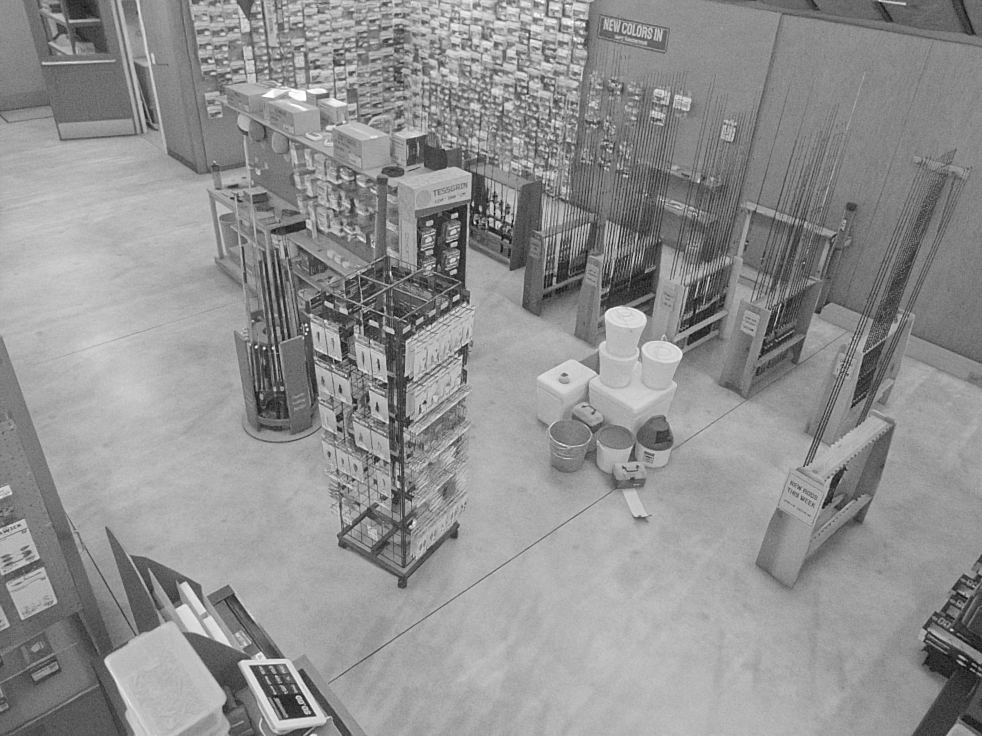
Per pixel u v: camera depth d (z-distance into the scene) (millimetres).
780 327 5659
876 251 6398
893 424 4237
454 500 4017
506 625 3869
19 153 9465
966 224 5814
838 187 6459
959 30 5377
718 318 6148
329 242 6030
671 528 4503
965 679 3590
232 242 7126
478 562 4213
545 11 8065
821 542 4147
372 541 4057
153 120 10753
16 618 2612
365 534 4350
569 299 6876
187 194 8578
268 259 6144
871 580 4234
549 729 3409
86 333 6019
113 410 5207
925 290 6204
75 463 4740
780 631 3916
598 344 6237
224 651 2408
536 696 3543
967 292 5970
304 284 6632
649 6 7212
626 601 4033
